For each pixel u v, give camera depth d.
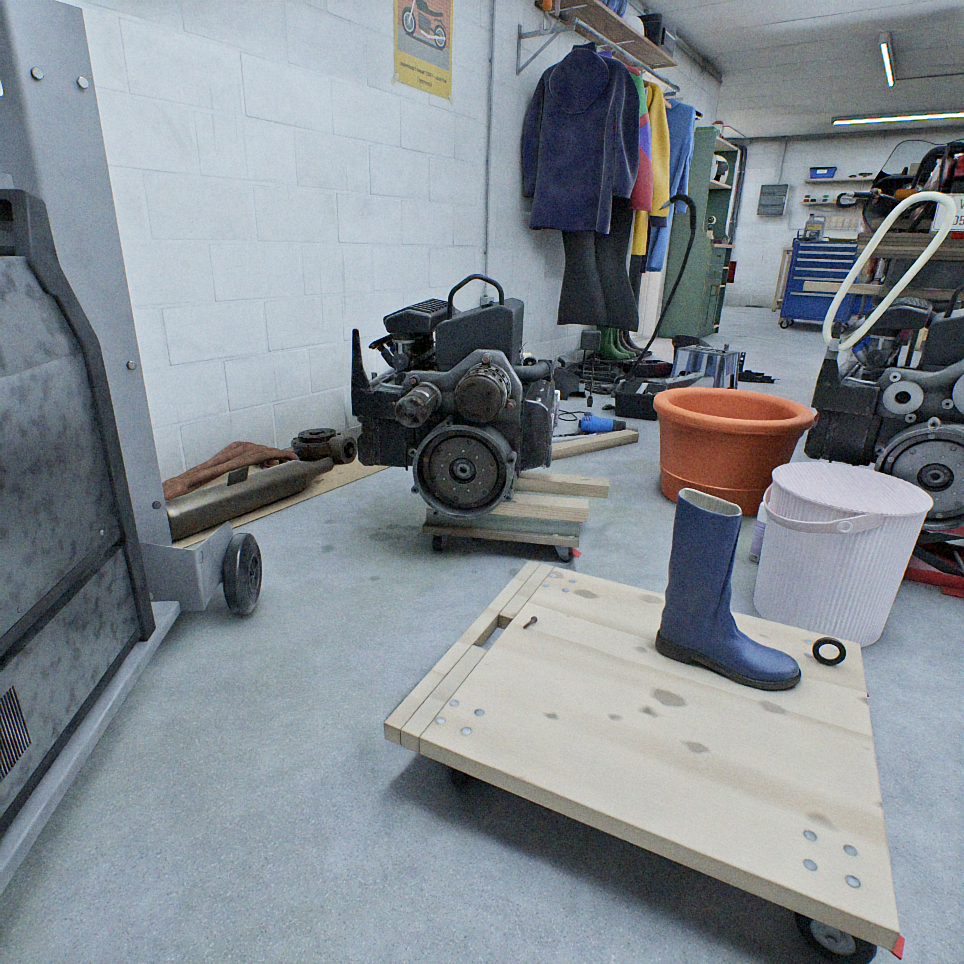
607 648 1.096
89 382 0.924
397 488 2.176
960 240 2.513
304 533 1.824
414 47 2.636
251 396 2.364
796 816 0.777
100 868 0.841
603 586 1.297
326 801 0.953
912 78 5.764
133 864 0.848
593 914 0.801
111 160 1.784
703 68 5.499
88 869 0.839
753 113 7.519
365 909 0.800
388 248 2.788
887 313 1.452
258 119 2.132
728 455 1.918
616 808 0.783
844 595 1.307
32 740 0.778
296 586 1.544
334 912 0.795
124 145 1.803
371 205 2.645
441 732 0.898
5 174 0.928
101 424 0.949
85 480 0.911
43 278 0.837
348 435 2.692
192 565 1.205
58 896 0.803
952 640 1.396
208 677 1.215
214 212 2.077
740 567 1.696
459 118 2.980
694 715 0.943
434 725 0.910
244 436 2.380
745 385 4.011
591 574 1.639
